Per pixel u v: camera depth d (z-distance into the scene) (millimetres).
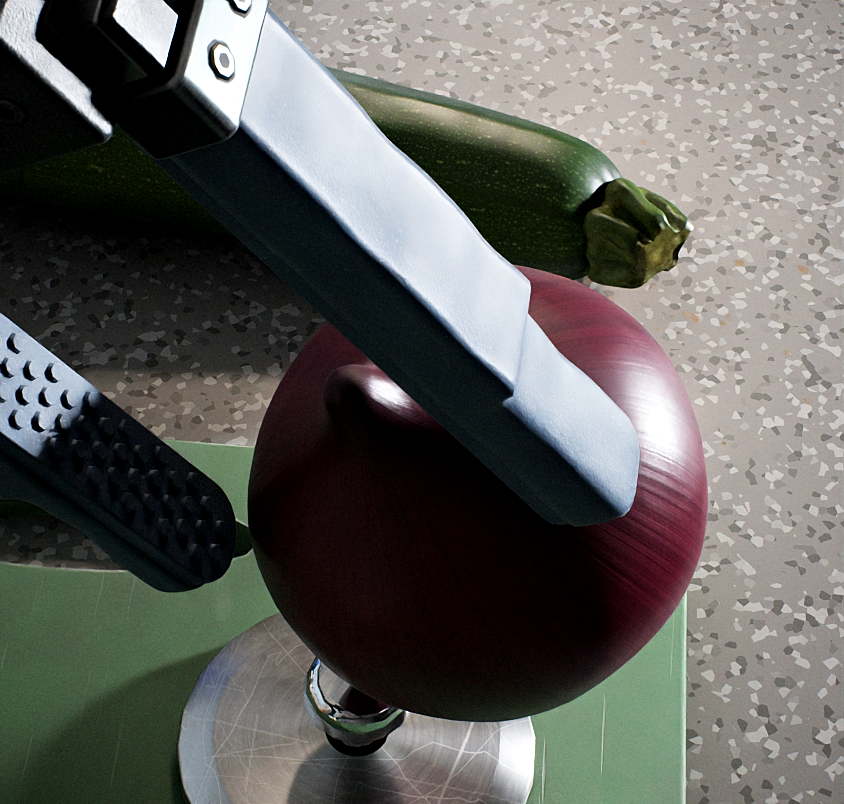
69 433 341
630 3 612
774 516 499
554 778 441
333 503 342
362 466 335
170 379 519
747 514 499
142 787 436
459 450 335
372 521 338
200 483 364
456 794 429
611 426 324
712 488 504
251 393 517
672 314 538
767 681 471
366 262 277
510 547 335
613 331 355
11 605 463
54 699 449
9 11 237
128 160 519
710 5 612
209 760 433
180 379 519
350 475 337
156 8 249
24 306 532
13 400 333
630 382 349
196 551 360
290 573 354
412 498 335
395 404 332
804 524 498
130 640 458
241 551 486
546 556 336
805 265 550
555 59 596
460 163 517
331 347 355
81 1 246
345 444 335
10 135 248
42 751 441
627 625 348
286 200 268
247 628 461
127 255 544
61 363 343
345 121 276
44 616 461
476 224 520
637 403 347
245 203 269
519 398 304
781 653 476
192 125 254
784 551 493
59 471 338
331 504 342
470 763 434
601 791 439
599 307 359
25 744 442
